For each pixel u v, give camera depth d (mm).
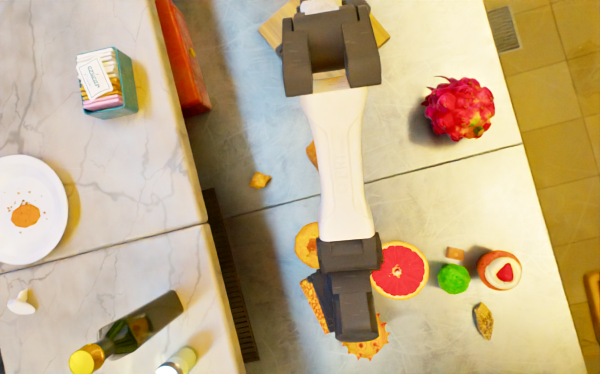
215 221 785
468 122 628
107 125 628
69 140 637
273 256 773
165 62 630
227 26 789
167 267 613
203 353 604
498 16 1575
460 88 631
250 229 780
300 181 767
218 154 790
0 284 651
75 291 633
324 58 389
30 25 648
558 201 1535
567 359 701
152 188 617
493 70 722
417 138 738
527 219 712
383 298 744
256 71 781
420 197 737
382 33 731
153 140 618
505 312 715
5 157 630
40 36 645
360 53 338
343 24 368
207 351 603
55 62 641
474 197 724
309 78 340
